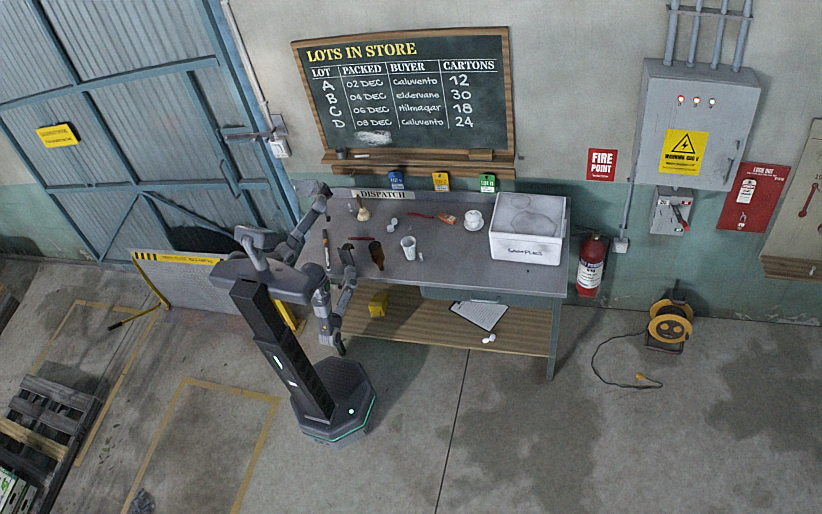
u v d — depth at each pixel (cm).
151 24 238.1
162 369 363.3
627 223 271.1
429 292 266.5
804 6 155.4
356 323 322.3
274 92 263.0
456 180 281.0
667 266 286.7
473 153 254.6
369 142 272.5
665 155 212.0
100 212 388.6
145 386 355.7
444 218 278.8
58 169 355.8
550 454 275.6
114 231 394.8
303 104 265.2
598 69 208.9
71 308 428.8
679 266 283.9
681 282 293.2
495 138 250.4
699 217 253.0
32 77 282.3
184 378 354.4
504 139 249.4
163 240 394.9
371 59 232.4
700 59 189.7
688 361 292.8
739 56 176.9
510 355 321.3
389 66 233.3
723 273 277.5
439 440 293.8
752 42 175.5
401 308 323.6
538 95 227.7
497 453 282.2
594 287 294.7
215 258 326.6
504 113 237.8
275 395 332.8
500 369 316.4
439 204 290.0
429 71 230.4
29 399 367.1
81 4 233.4
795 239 237.6
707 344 297.0
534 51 211.2
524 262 252.4
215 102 272.0
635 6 182.2
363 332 316.9
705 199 243.2
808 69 173.8
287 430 314.7
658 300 311.0
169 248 402.3
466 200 286.5
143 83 269.4
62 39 253.5
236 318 380.3
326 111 262.8
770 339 288.3
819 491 222.9
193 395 343.6
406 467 286.7
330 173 300.3
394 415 309.3
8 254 517.0
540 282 242.8
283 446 307.9
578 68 211.4
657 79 186.4
